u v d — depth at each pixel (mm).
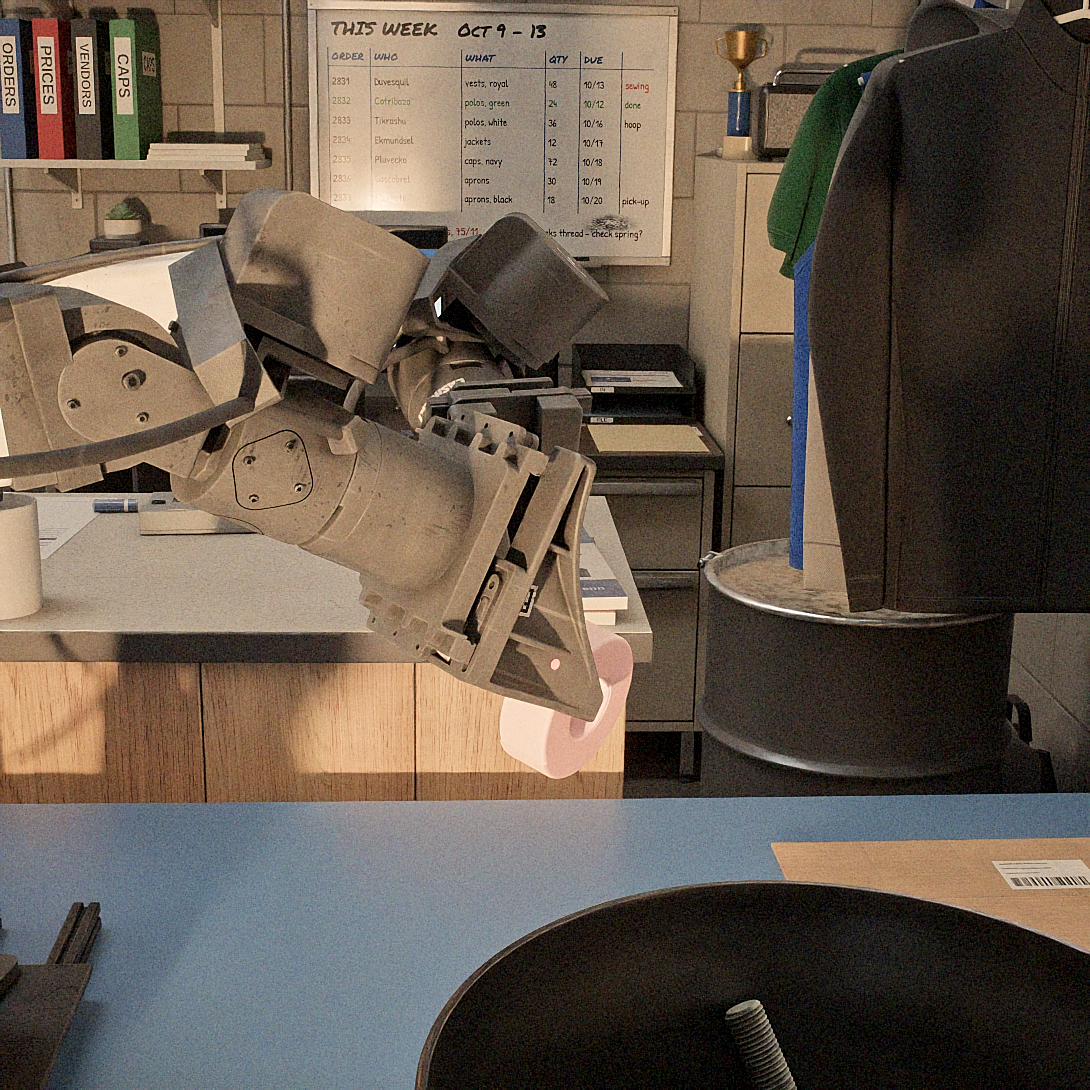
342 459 602
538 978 727
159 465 554
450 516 630
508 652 660
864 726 2274
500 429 653
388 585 668
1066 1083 729
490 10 3740
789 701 2305
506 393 761
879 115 1878
